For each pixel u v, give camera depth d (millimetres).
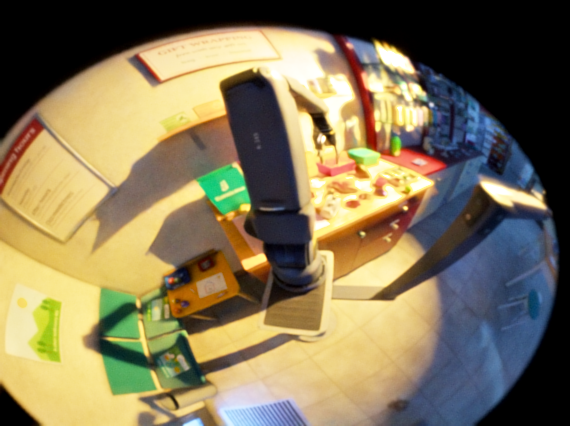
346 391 785
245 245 641
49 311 491
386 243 1015
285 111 111
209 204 842
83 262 771
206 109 315
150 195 669
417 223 1296
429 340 760
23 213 287
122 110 242
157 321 1113
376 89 289
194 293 1081
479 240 76
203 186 612
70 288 744
